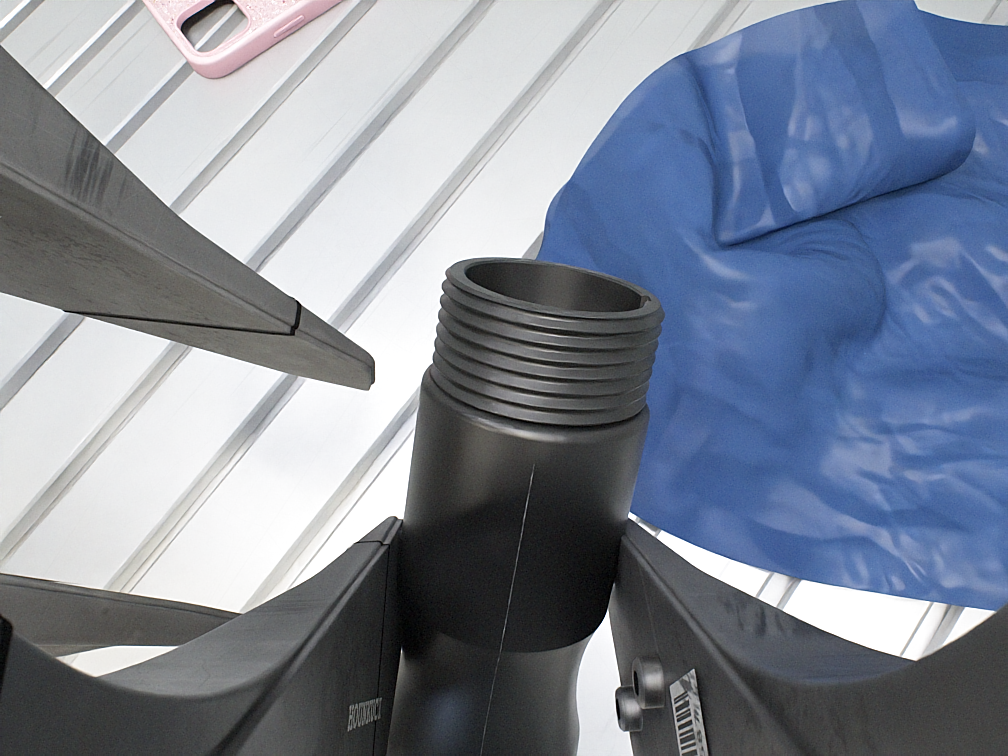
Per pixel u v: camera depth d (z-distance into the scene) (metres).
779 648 0.078
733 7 0.426
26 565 0.355
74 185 0.102
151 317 0.134
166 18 0.430
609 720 0.314
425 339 0.372
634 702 0.117
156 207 0.110
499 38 0.421
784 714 0.064
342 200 0.399
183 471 0.362
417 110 0.411
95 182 0.104
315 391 0.369
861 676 0.063
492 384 0.112
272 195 0.404
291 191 0.403
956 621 0.314
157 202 0.110
